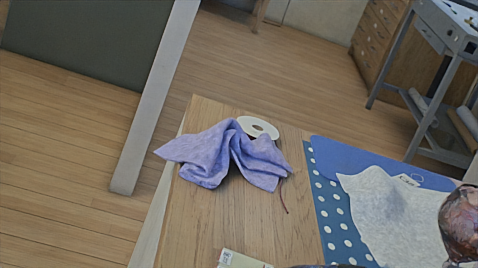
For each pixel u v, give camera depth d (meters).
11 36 3.132
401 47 4.642
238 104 3.663
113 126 2.878
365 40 5.212
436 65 4.718
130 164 2.395
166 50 2.260
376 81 4.447
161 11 3.164
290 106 3.951
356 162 1.189
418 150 3.525
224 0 5.587
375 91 4.438
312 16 5.715
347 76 5.016
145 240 1.059
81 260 2.025
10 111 2.660
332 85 4.660
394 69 4.695
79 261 2.017
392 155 3.865
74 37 3.165
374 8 5.275
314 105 4.132
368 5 5.476
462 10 4.101
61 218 2.171
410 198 1.128
